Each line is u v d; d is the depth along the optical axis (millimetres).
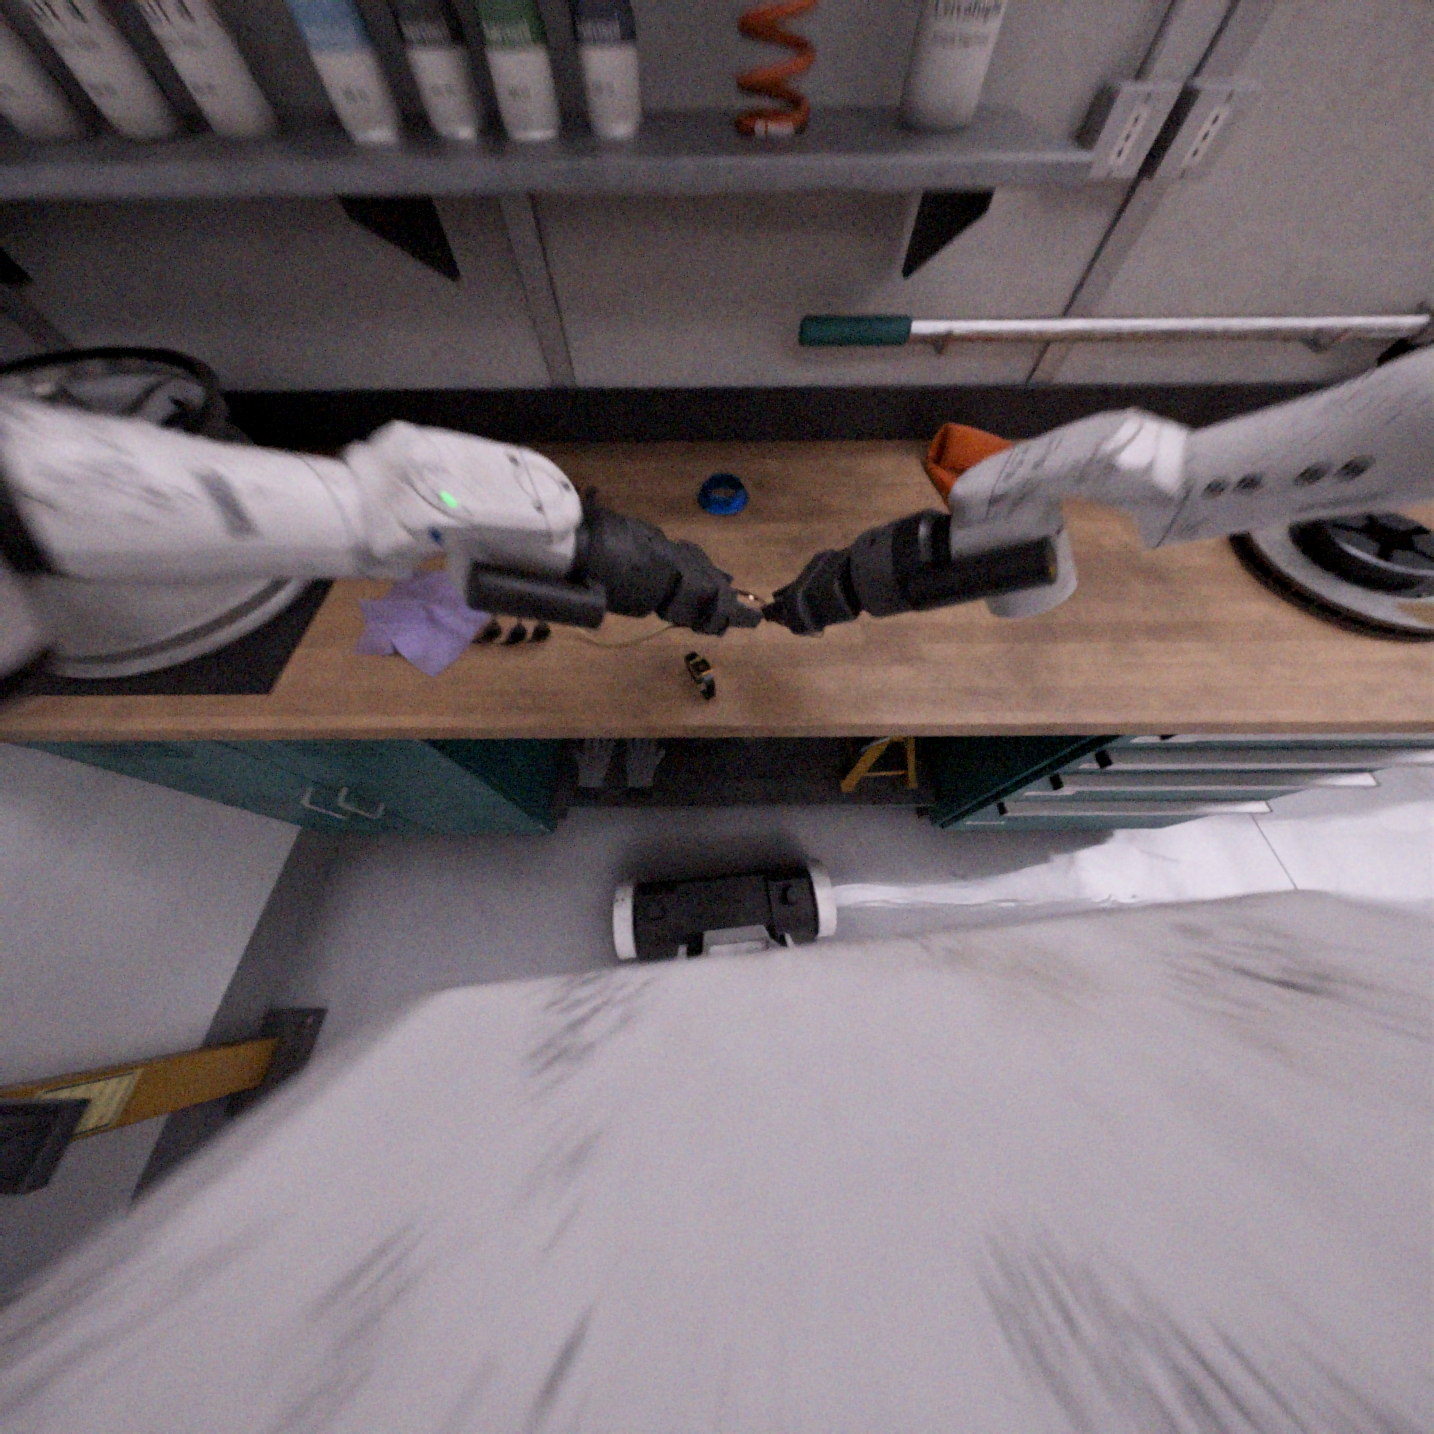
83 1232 834
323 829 1265
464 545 318
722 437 917
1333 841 1386
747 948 614
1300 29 526
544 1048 61
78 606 557
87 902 842
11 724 600
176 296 737
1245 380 853
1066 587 347
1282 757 767
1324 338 732
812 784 1306
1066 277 720
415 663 644
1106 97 547
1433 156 611
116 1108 830
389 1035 65
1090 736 770
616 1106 53
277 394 842
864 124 511
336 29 421
